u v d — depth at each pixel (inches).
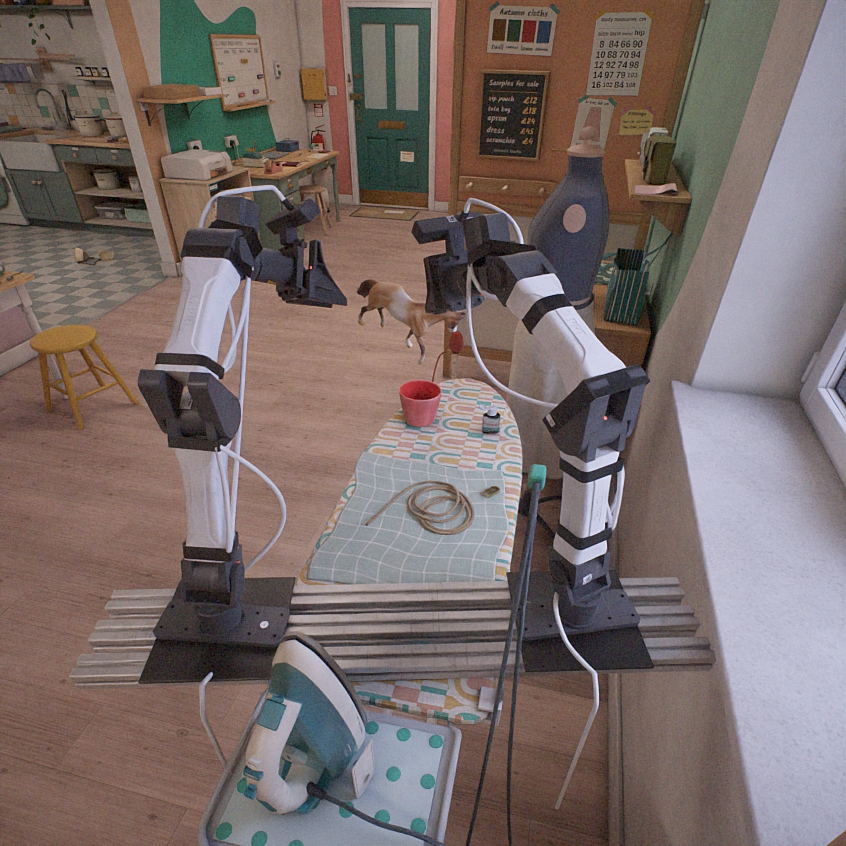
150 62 161.20
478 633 36.67
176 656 34.28
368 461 53.13
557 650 35.09
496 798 60.70
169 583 83.53
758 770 27.58
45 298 171.18
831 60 40.73
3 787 60.70
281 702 24.63
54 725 66.20
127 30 151.66
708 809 35.50
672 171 88.68
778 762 27.91
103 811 59.01
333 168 234.03
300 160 213.33
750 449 49.41
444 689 34.75
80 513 95.28
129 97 156.75
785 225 47.58
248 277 32.68
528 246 32.76
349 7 225.73
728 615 35.02
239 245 31.14
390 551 43.91
